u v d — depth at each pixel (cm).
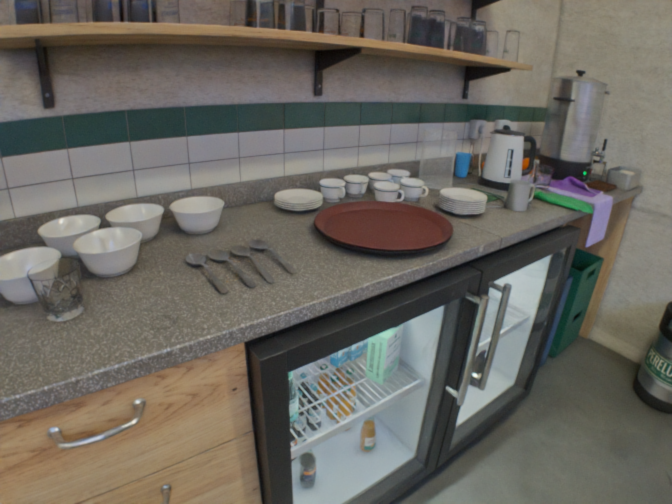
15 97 77.9
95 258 71.4
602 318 204.7
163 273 78.3
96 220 87.9
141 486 63.2
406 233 100.0
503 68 145.3
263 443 72.9
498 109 180.3
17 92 77.8
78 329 59.6
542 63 191.4
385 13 127.1
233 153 113.7
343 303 75.2
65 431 51.9
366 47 99.6
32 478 50.7
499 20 161.2
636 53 162.4
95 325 60.9
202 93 103.1
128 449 59.2
